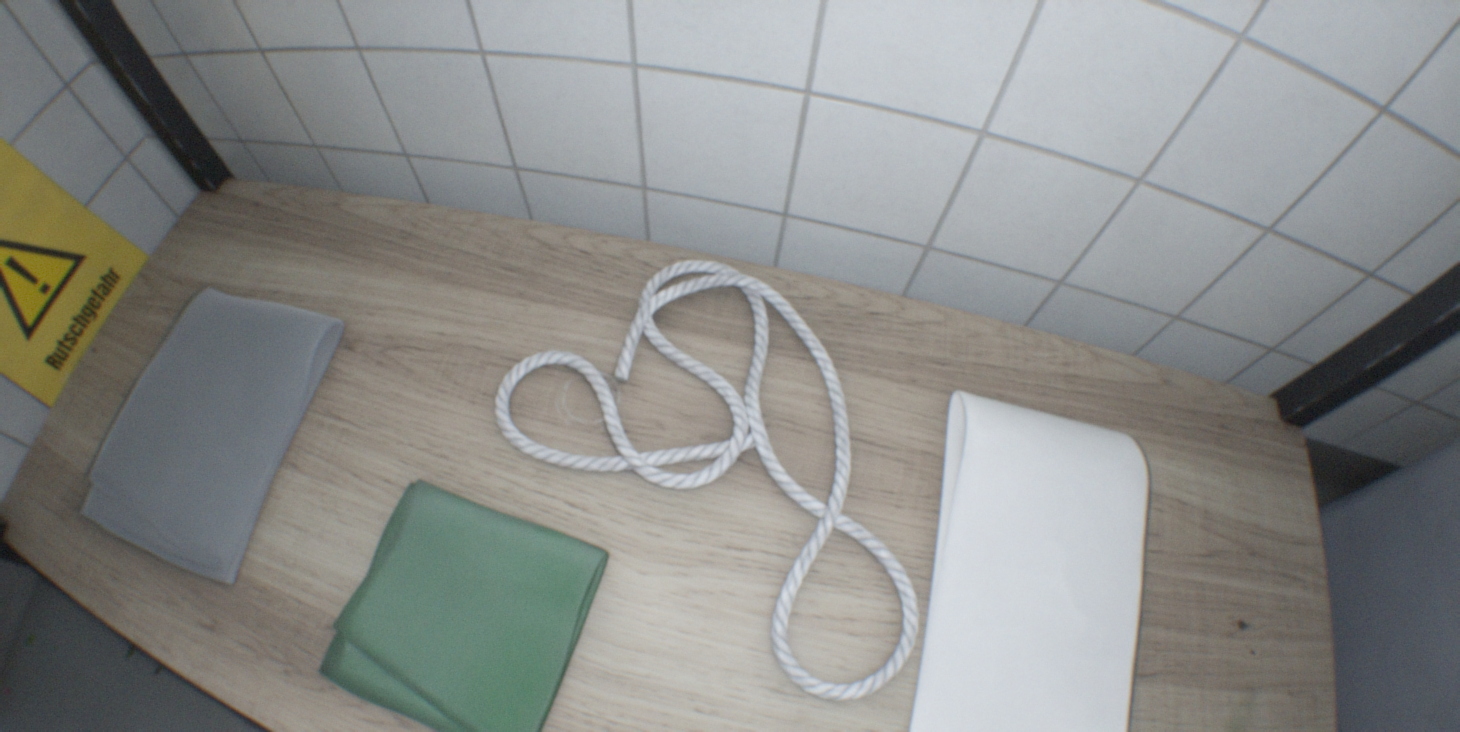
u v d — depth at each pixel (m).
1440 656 0.350
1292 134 0.323
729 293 0.576
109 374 0.534
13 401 0.576
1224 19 0.283
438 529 0.440
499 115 0.557
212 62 0.552
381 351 0.546
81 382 0.529
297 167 0.706
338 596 0.434
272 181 0.748
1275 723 0.360
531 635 0.412
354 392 0.524
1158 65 0.332
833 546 0.459
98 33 0.435
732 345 0.548
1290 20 0.260
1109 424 0.507
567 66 0.488
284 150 0.678
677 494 0.481
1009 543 0.432
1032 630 0.404
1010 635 0.405
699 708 0.401
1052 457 0.445
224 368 0.521
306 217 0.637
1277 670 0.382
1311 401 0.462
